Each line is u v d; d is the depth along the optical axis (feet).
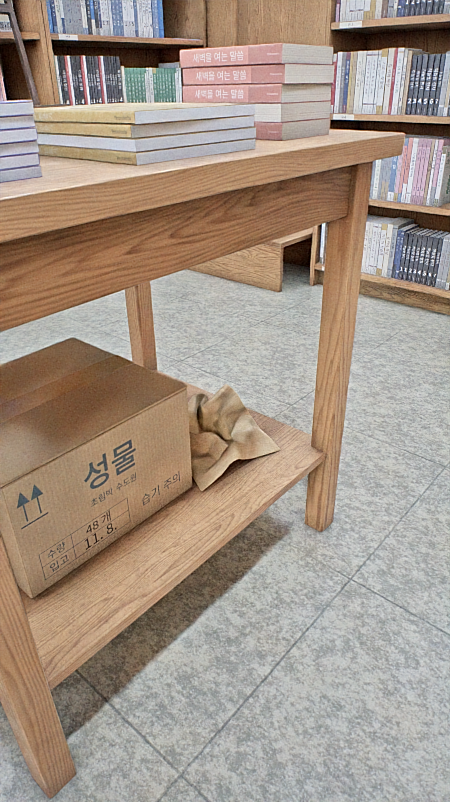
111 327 6.870
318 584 3.312
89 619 2.347
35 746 2.112
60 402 2.652
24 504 2.229
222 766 2.425
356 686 2.741
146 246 1.762
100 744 2.517
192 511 2.932
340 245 2.742
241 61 2.226
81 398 2.682
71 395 2.710
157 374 2.886
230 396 3.483
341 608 3.156
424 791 2.313
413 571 3.381
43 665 2.160
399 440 4.612
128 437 2.569
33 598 2.448
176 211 1.809
